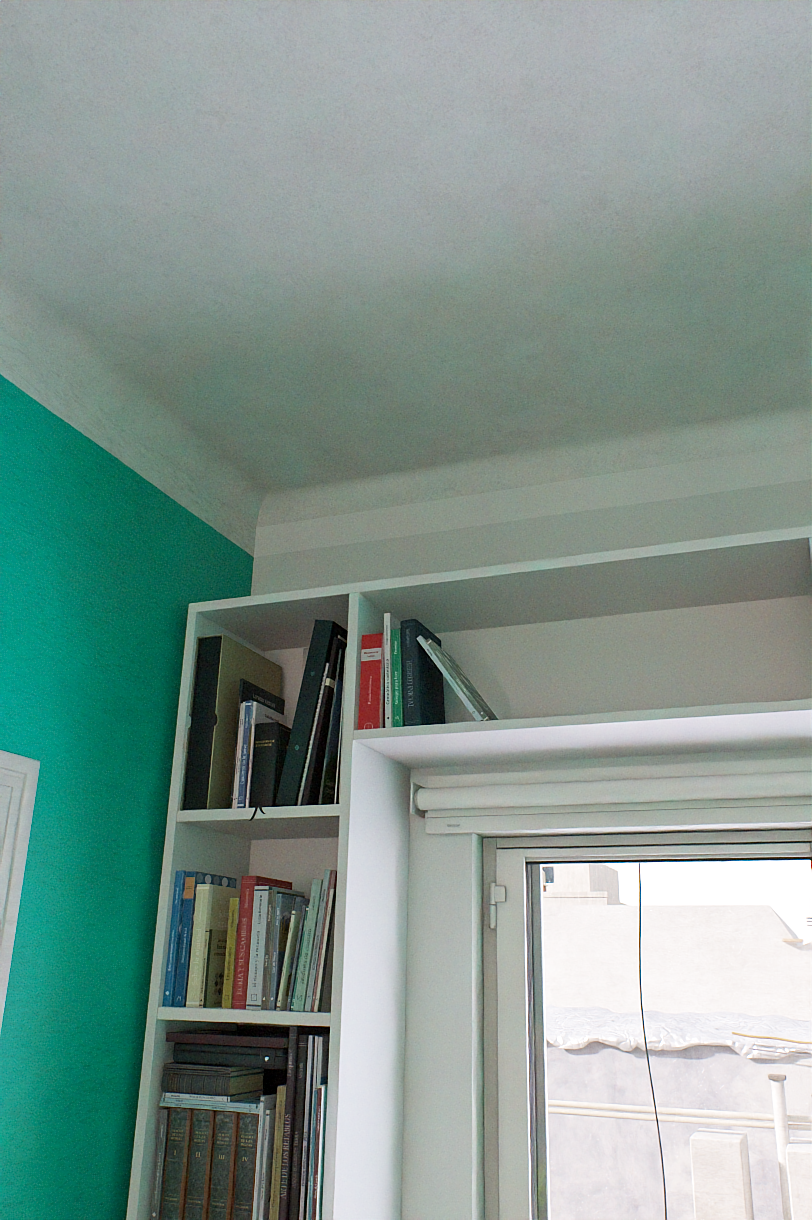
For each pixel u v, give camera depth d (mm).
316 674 1884
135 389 1929
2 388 1655
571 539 2080
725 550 1677
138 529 1958
